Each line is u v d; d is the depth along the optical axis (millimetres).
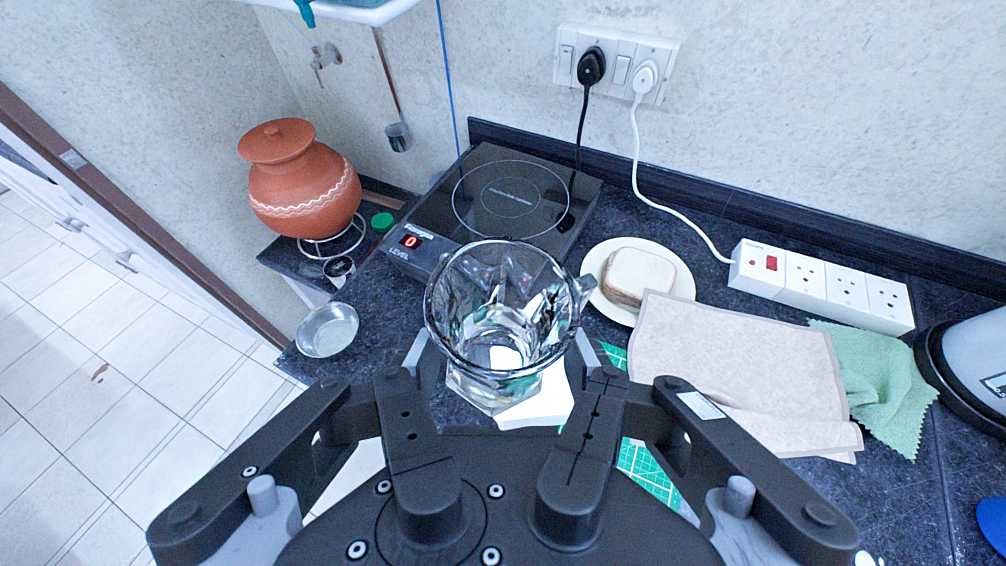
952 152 486
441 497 65
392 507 73
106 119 710
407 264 588
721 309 588
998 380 443
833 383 493
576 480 69
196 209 921
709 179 676
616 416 91
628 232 694
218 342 1541
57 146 653
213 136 895
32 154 689
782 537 69
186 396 1407
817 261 597
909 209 560
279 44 921
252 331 1307
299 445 93
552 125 742
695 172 678
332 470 107
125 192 779
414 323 591
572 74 613
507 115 773
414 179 1090
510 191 677
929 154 499
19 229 1977
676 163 682
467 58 716
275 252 1005
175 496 1207
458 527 67
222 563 68
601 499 67
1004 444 463
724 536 73
